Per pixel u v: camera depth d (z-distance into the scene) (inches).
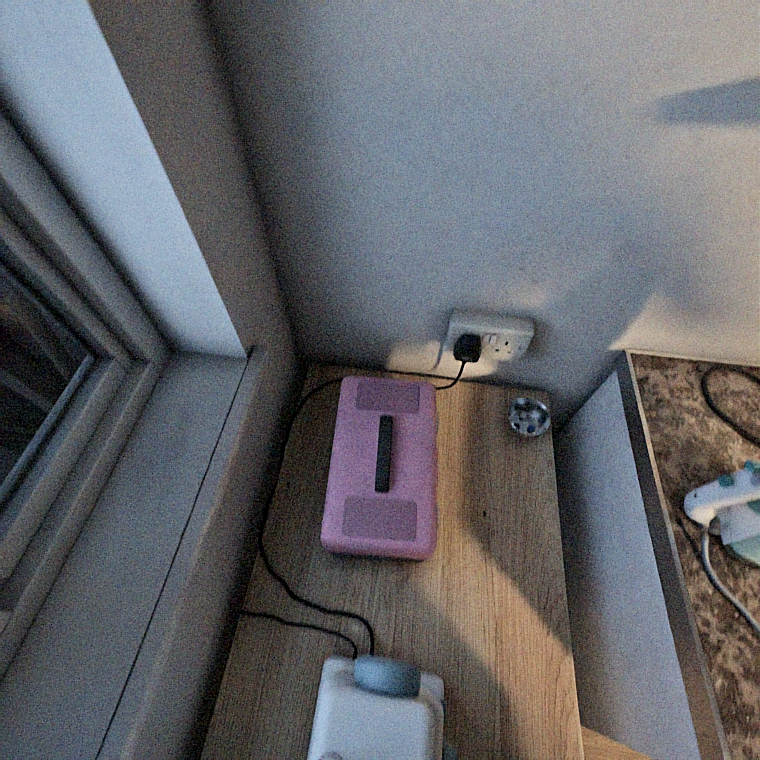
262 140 20.49
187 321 22.55
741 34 14.77
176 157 15.43
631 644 24.55
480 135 18.77
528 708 23.35
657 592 22.81
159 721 19.57
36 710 15.86
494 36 15.72
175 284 20.06
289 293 29.84
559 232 22.35
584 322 27.81
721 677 19.10
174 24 14.47
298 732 22.78
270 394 30.06
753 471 17.74
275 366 30.41
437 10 15.34
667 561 22.22
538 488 30.26
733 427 25.99
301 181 22.09
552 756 22.29
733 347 27.71
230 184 19.90
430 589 26.64
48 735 15.47
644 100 16.75
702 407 26.77
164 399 23.29
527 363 32.58
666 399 27.10
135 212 16.63
